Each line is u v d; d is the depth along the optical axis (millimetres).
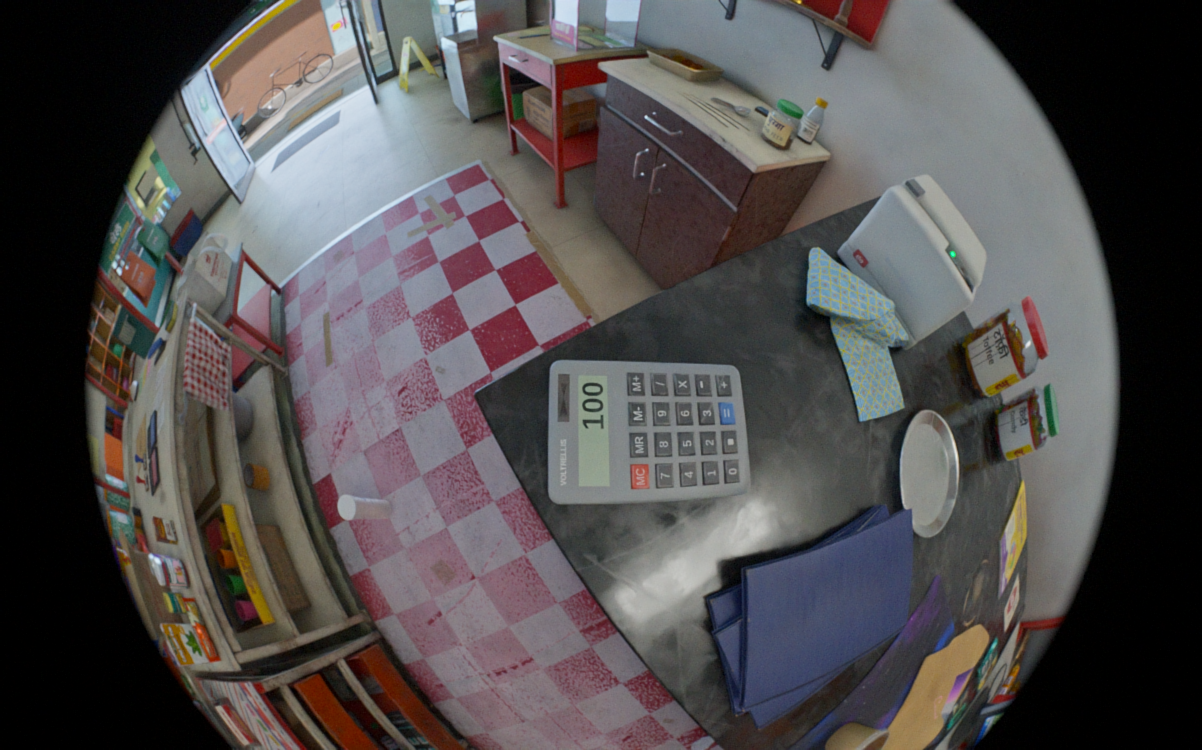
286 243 1447
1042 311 243
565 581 1042
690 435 248
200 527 476
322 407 1161
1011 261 302
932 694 140
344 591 933
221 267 775
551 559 1064
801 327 304
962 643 166
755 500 251
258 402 999
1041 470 290
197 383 481
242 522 585
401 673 845
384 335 1277
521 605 1003
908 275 253
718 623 210
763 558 236
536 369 275
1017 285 308
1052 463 242
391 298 1333
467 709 825
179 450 363
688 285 308
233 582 429
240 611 406
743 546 240
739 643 195
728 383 264
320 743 232
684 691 197
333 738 295
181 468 351
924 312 252
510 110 1374
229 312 786
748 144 613
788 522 246
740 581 230
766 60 603
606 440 243
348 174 1642
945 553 230
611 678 925
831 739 153
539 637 968
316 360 1224
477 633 952
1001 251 323
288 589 703
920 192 209
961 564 222
